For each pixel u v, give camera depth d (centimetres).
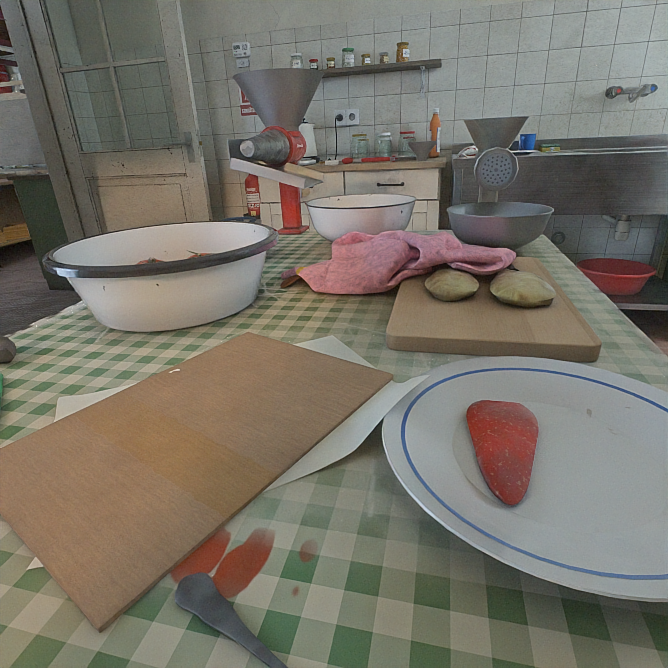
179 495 28.7
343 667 19.1
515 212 93.5
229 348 49.7
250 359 46.8
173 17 224.9
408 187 213.1
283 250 97.1
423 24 230.8
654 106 221.7
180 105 242.5
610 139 230.3
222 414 37.3
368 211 83.4
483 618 20.8
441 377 38.5
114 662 19.7
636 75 218.3
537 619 20.6
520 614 20.9
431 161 204.4
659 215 240.7
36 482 30.5
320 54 248.1
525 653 19.3
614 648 19.3
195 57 264.6
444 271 61.5
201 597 22.2
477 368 39.7
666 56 212.6
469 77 235.6
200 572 23.8
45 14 240.1
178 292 52.5
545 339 44.2
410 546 24.7
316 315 59.0
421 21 230.5
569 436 32.2
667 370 41.3
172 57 233.1
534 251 85.7
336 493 28.8
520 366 39.7
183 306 54.0
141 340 54.0
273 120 101.6
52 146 276.7
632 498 26.5
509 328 47.2
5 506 28.5
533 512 25.9
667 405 32.9
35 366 48.6
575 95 227.7
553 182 194.4
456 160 199.6
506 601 21.5
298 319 58.0
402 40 236.0
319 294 67.3
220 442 33.8
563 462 29.7
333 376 42.5
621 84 221.3
